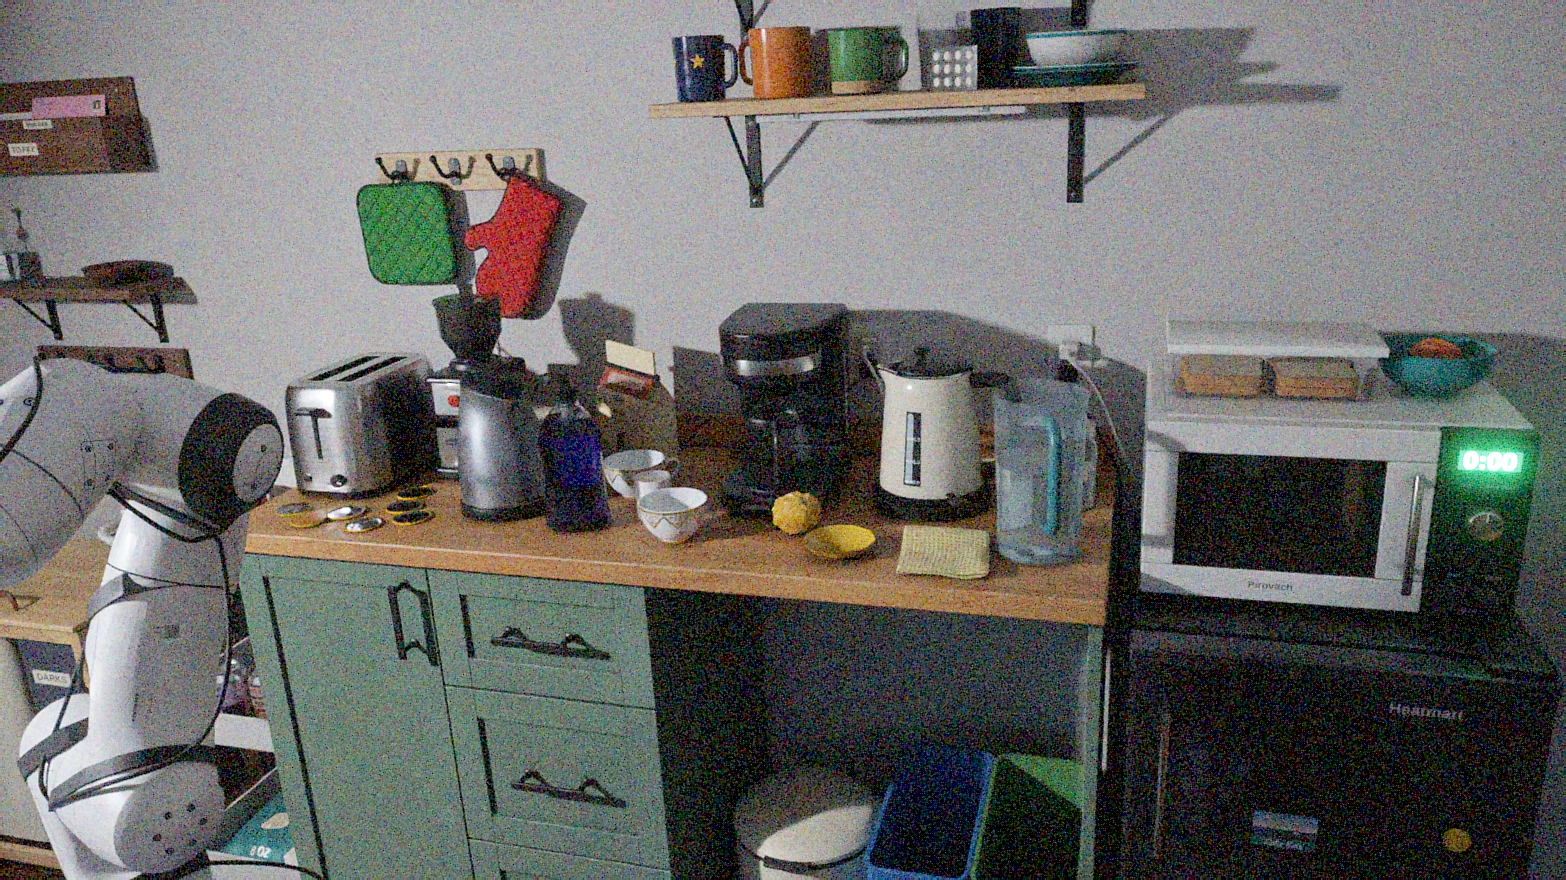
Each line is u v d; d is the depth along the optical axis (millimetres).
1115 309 1851
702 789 1920
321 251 2247
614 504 1842
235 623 2615
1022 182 1832
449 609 1768
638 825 1791
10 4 2280
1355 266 1732
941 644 2121
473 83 2049
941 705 2160
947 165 1857
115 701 1009
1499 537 1406
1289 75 1680
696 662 1868
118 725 1003
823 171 1918
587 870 1850
